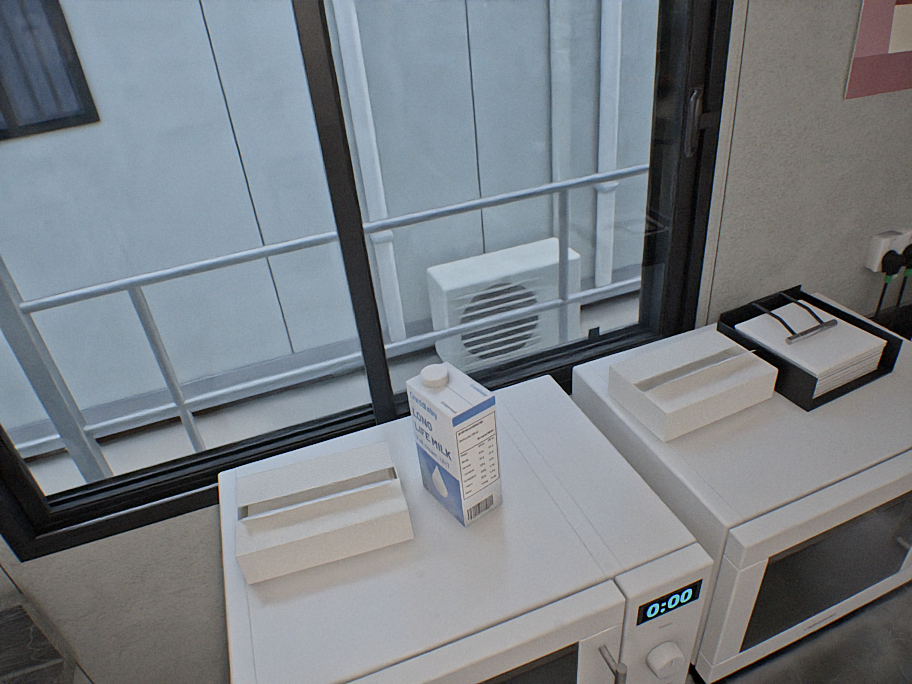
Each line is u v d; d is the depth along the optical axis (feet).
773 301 3.240
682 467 2.549
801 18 2.984
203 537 3.261
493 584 2.164
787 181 3.474
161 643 3.532
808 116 3.300
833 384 2.829
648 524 2.318
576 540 2.290
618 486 2.497
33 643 3.042
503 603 2.095
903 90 3.452
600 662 2.231
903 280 4.113
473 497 2.341
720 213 3.407
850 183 3.662
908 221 4.032
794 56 3.079
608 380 2.984
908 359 3.002
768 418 2.747
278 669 1.960
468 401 2.165
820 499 2.335
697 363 2.983
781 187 3.480
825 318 3.081
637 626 2.193
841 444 2.561
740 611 2.444
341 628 2.069
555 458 2.671
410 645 1.994
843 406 2.761
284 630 2.081
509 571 2.203
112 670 3.505
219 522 3.250
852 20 3.094
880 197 3.818
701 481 2.473
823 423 2.681
